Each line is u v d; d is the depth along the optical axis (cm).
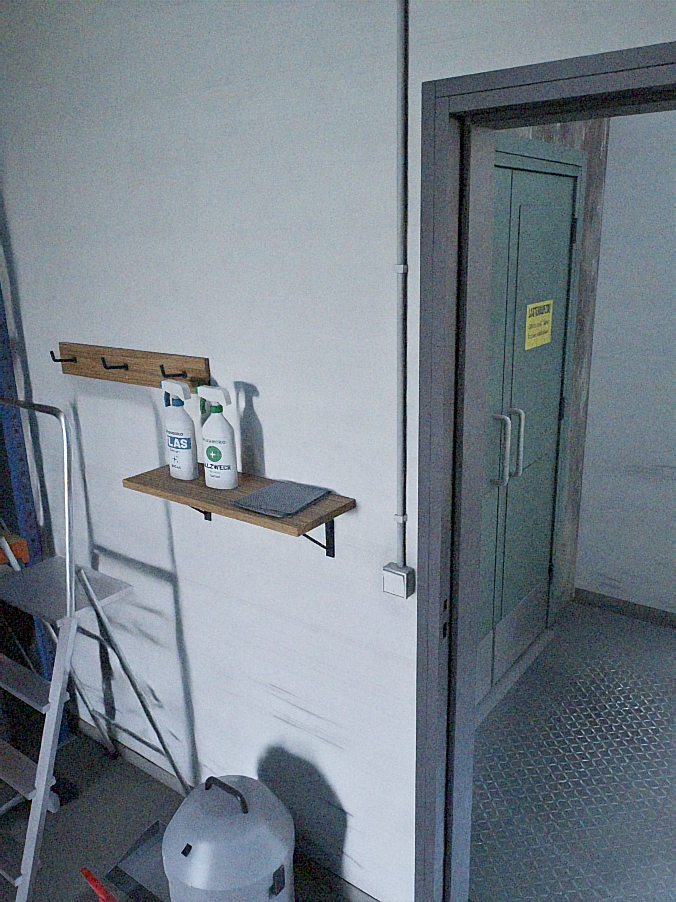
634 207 318.4
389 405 160.4
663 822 235.5
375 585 175.7
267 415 183.5
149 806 247.1
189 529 213.9
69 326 225.2
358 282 157.4
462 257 146.2
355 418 166.9
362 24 142.2
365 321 158.8
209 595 215.9
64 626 195.4
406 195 145.5
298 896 212.1
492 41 128.2
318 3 146.8
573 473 350.2
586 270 321.0
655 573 352.4
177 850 181.5
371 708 186.7
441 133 136.7
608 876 216.3
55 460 249.2
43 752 195.3
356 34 143.5
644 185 313.9
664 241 314.6
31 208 222.1
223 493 178.0
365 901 206.0
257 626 206.1
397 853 194.2
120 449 224.9
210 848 177.6
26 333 240.7
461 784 187.5
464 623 173.2
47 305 229.6
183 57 171.5
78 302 219.4
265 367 179.9
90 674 271.0
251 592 204.0
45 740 195.3
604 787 250.9
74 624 194.8
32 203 221.2
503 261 251.8
